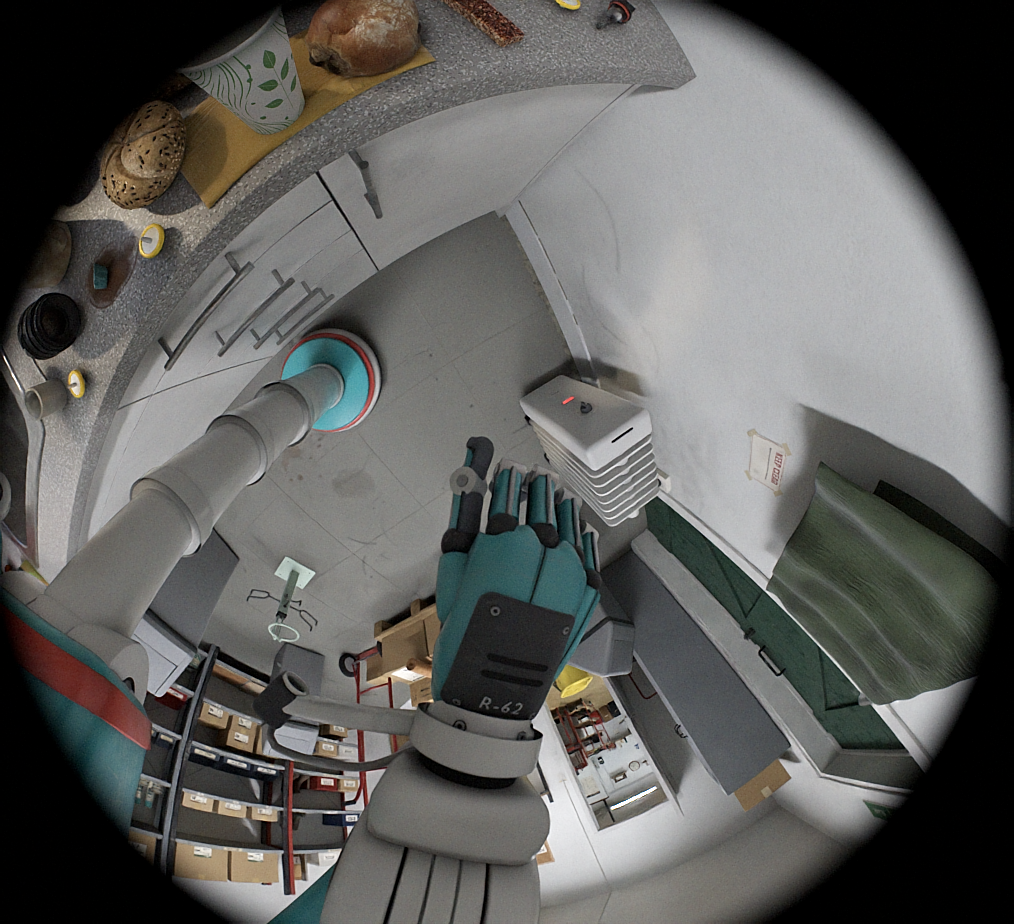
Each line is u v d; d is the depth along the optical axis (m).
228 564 1.064
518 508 0.100
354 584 1.482
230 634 1.406
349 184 0.228
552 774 2.113
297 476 1.091
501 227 0.844
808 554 0.348
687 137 0.196
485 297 0.976
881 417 0.187
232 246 0.181
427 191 0.371
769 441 0.460
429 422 1.168
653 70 0.097
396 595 1.616
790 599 0.439
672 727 1.957
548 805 1.834
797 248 0.192
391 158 0.219
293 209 0.205
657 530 1.788
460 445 1.261
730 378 0.488
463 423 1.214
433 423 1.175
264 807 0.797
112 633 0.072
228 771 0.909
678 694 1.186
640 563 1.964
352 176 0.215
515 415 1.265
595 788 3.230
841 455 0.288
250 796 0.907
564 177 0.478
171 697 0.915
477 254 0.881
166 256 0.101
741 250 0.281
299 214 0.222
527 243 0.848
